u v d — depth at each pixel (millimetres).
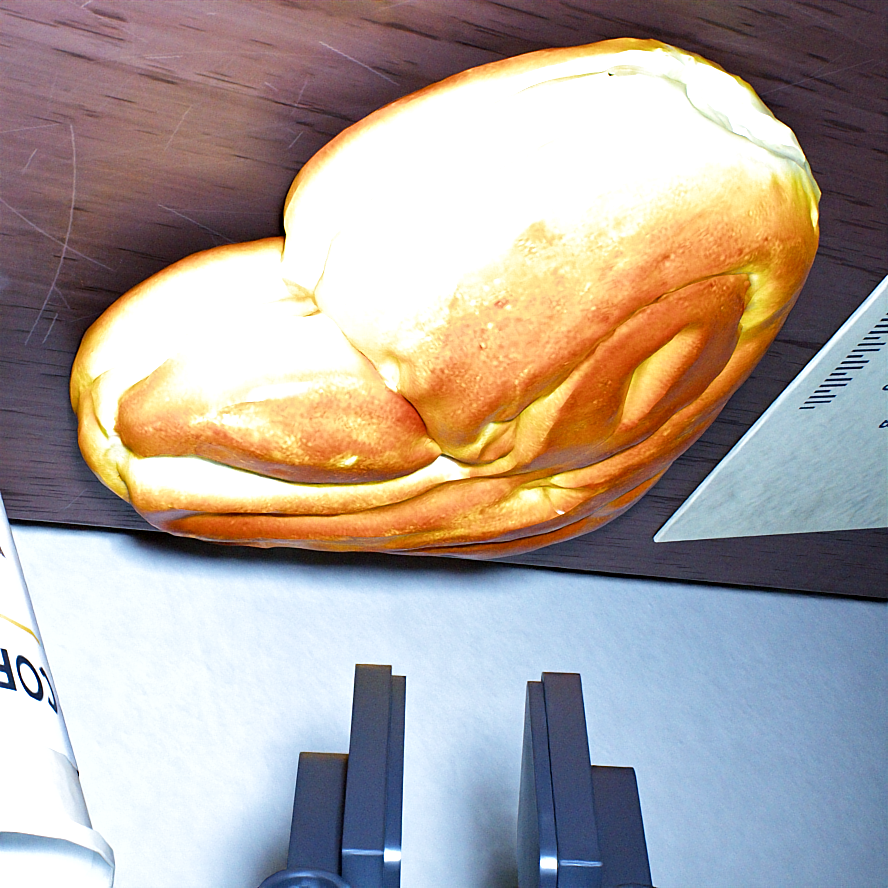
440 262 309
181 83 311
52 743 312
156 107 315
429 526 376
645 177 301
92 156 324
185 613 508
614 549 525
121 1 291
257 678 510
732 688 614
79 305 363
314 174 319
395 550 385
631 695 586
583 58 308
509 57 323
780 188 316
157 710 487
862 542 558
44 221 337
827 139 365
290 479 346
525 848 244
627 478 375
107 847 312
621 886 215
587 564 531
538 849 221
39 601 485
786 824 593
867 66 347
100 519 445
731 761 595
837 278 414
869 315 428
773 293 330
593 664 584
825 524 535
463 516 376
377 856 216
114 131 319
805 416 469
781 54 338
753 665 626
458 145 304
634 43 315
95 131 318
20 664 315
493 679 558
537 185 303
